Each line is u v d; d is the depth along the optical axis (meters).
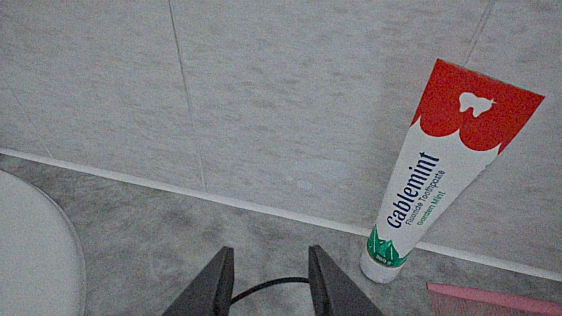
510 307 0.277
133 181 0.369
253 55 0.230
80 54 0.269
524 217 0.267
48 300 0.251
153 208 0.342
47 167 0.382
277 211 0.343
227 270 0.104
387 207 0.240
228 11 0.213
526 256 0.296
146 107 0.291
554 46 0.181
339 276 0.100
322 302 0.090
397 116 0.233
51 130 0.349
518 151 0.228
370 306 0.086
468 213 0.279
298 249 0.311
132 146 0.333
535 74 0.193
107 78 0.279
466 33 0.187
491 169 0.244
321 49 0.214
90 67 0.276
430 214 0.224
